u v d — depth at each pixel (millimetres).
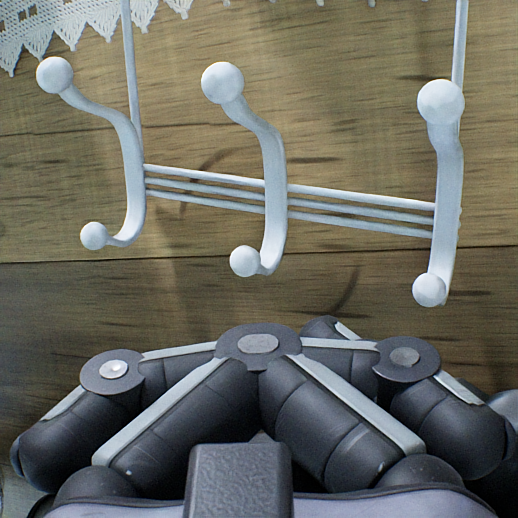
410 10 348
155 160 433
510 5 327
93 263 475
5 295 519
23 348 525
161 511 110
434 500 106
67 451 135
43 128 464
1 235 504
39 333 514
